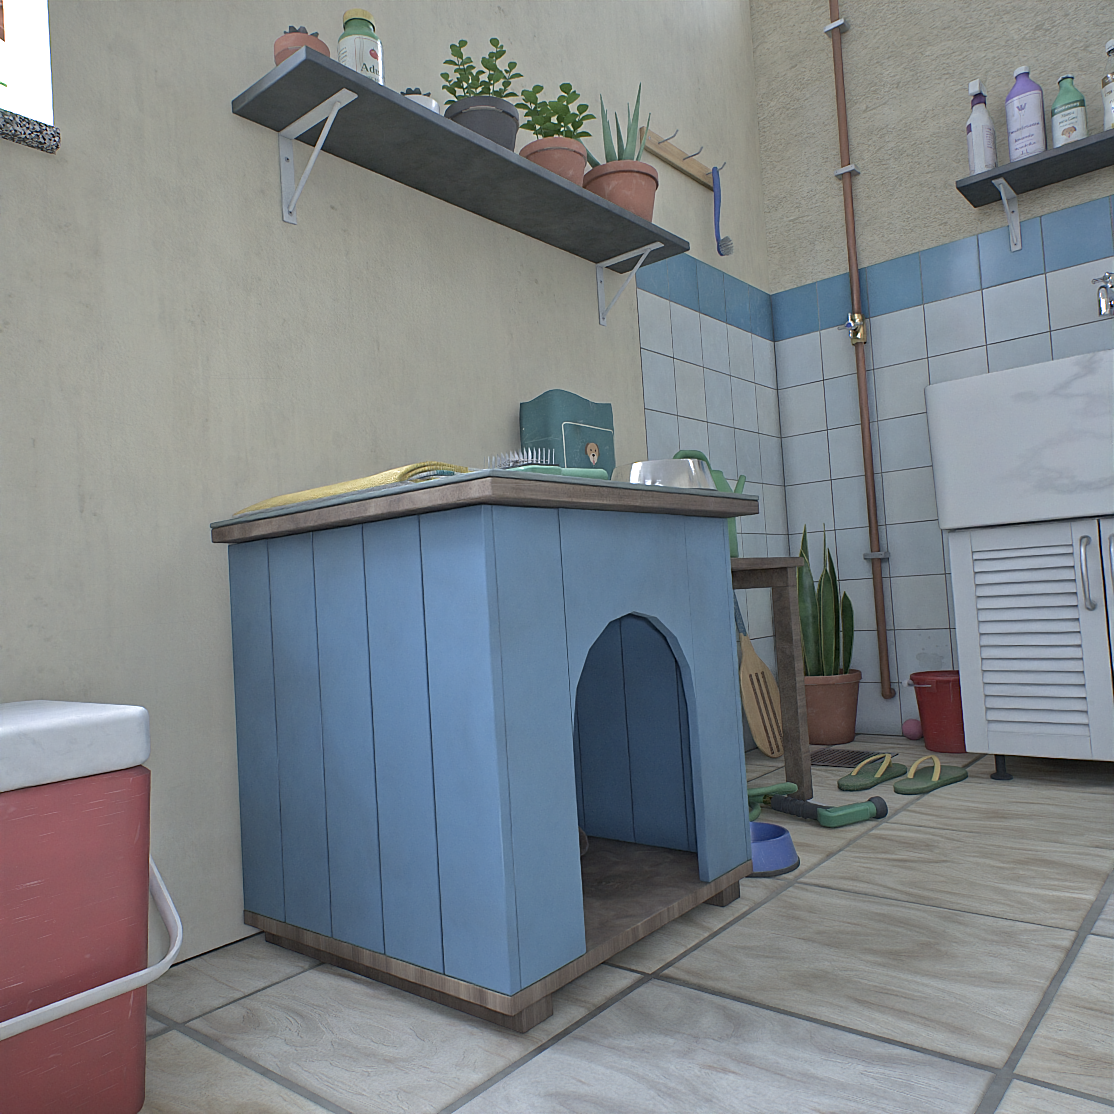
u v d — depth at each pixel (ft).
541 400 5.523
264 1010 3.327
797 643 5.998
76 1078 2.527
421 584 3.201
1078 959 3.335
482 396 5.579
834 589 8.122
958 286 7.773
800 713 5.950
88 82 3.841
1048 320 7.329
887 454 8.174
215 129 4.289
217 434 4.171
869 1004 3.074
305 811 3.666
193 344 4.114
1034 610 5.938
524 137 6.099
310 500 3.577
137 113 3.997
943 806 5.600
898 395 8.107
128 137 3.957
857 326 8.126
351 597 3.460
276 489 4.391
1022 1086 2.545
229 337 4.258
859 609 8.351
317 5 4.821
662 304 7.310
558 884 3.153
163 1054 3.045
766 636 8.286
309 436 4.563
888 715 8.186
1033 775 6.291
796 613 6.022
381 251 5.032
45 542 3.563
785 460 8.818
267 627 3.838
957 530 6.270
